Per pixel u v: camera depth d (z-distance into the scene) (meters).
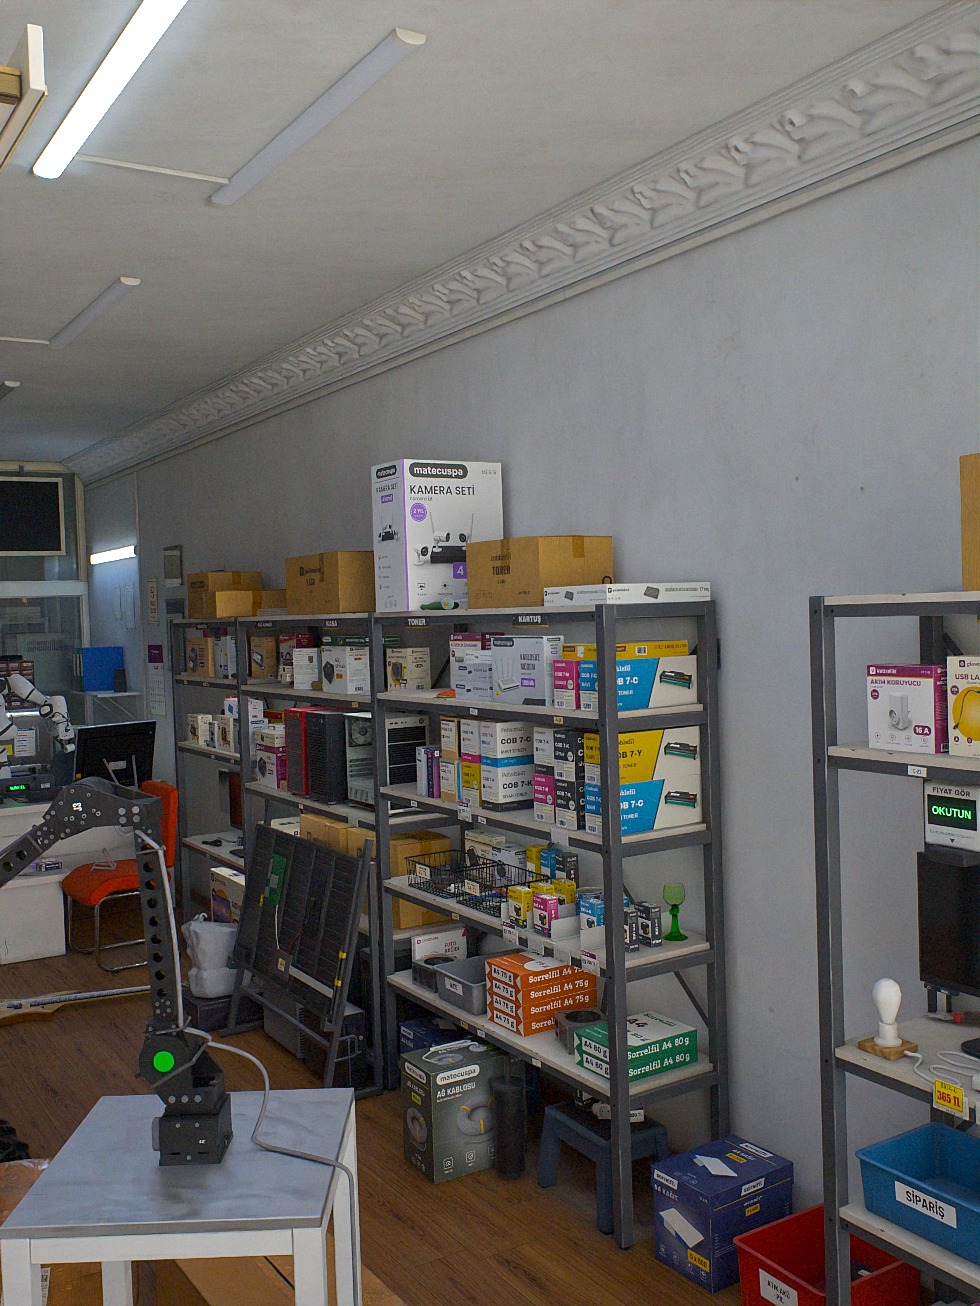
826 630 2.674
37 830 1.799
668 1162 3.349
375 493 4.418
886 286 3.005
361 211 3.830
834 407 3.162
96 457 8.932
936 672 2.487
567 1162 3.943
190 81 2.865
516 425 4.415
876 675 2.604
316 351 5.576
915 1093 2.521
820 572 3.227
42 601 11.059
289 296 4.818
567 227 3.920
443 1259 3.378
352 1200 1.757
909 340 2.955
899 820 3.045
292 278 4.563
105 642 9.298
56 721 7.940
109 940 6.885
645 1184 3.776
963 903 2.706
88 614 9.664
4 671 9.156
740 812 3.524
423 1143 3.877
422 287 4.654
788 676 3.341
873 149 3.005
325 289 4.733
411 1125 3.943
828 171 3.132
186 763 7.779
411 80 2.899
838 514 3.166
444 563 4.330
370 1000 4.714
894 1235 2.586
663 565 3.762
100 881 6.229
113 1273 2.019
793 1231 3.150
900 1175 2.590
